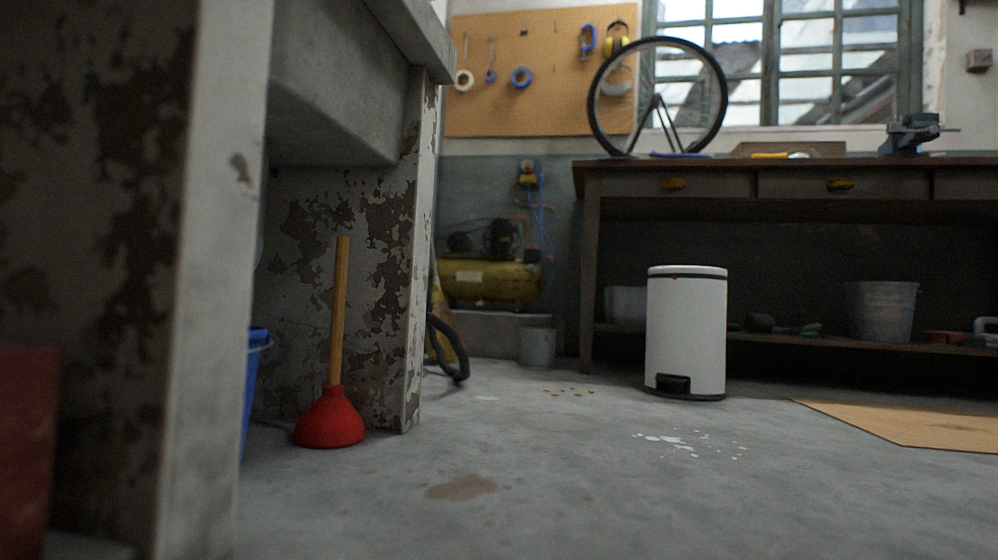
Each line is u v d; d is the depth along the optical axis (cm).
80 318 46.4
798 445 107.5
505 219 240.9
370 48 86.5
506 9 276.1
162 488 43.7
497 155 272.2
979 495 82.2
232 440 51.9
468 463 84.6
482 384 162.4
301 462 80.7
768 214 214.6
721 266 244.7
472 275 242.0
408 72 103.3
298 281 106.6
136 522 43.8
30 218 48.4
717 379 157.6
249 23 51.7
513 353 230.1
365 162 100.8
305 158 100.2
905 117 168.2
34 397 39.2
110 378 45.3
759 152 210.5
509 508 67.3
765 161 183.4
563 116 263.5
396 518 62.5
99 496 44.8
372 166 103.7
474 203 273.5
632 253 254.1
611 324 207.9
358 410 102.0
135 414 44.5
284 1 63.9
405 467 81.0
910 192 176.7
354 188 105.0
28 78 49.5
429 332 187.4
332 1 73.8
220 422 50.1
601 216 241.2
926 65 242.6
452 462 84.6
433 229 276.6
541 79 267.2
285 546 54.3
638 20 260.2
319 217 106.4
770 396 168.8
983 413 154.8
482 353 233.2
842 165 178.5
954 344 194.9
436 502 67.9
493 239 243.5
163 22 46.3
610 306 208.1
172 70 45.8
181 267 44.6
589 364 196.8
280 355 106.5
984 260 221.5
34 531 39.6
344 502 66.4
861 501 76.7
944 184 174.6
